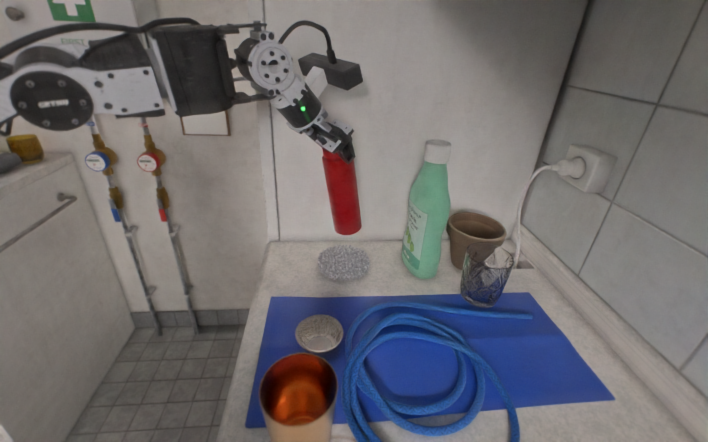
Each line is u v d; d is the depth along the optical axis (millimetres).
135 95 335
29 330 1032
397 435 401
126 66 317
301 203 724
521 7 580
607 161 540
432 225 599
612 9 548
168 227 1320
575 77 628
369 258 718
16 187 988
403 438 398
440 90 636
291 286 628
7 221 960
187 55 351
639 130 502
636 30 507
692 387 426
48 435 1104
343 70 434
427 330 545
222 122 1193
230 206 1370
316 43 580
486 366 472
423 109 650
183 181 1302
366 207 743
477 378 465
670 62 458
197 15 1048
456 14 577
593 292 590
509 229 805
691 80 432
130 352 1504
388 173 708
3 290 948
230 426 401
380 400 420
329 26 569
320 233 765
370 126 657
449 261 721
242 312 1637
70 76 298
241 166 1293
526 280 675
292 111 455
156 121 1187
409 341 518
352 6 558
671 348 456
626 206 523
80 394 1252
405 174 713
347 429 404
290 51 582
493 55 614
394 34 583
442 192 584
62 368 1164
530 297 629
